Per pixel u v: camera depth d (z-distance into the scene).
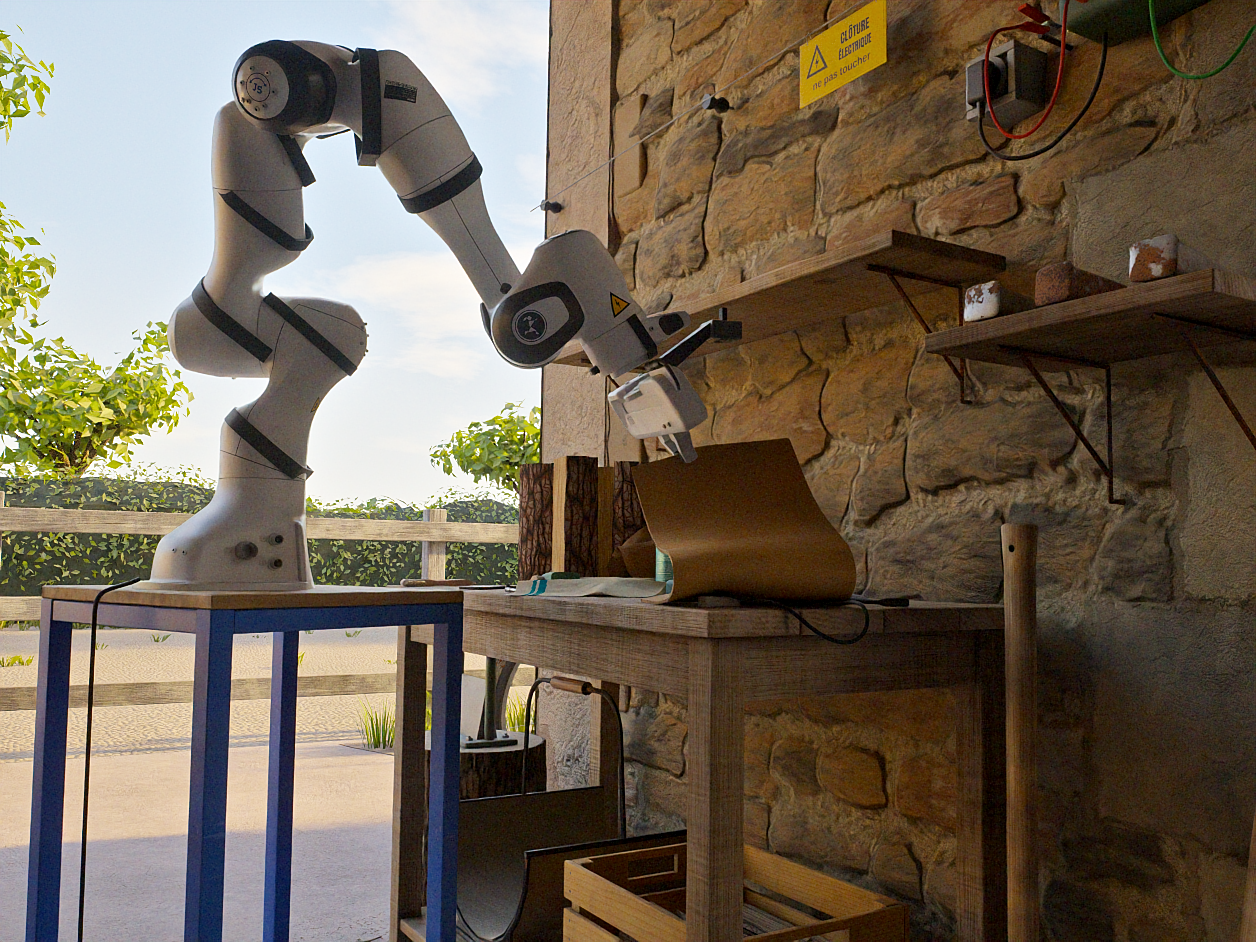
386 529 5.055
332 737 5.092
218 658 1.126
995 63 1.406
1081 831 1.301
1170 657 1.209
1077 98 1.365
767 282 1.539
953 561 1.495
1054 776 1.344
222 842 1.121
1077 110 1.366
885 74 1.674
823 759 1.715
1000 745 1.340
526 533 2.001
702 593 1.232
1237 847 1.130
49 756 1.314
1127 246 1.284
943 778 1.498
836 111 1.782
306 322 1.361
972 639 1.340
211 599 1.123
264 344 1.356
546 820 2.040
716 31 2.103
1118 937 1.261
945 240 1.552
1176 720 1.198
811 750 1.755
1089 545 1.321
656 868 1.761
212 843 1.111
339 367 1.390
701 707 1.132
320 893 2.683
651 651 1.242
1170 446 1.232
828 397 1.751
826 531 1.261
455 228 1.327
